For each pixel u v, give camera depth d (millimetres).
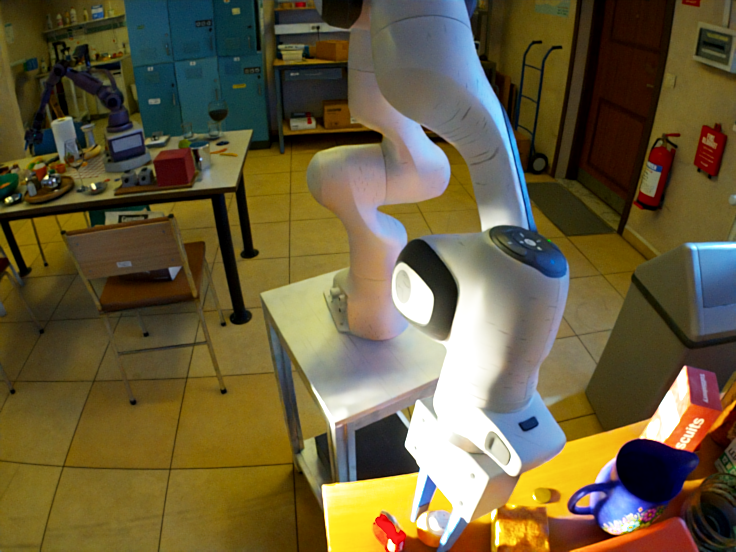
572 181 3689
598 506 458
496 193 467
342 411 747
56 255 2609
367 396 777
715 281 1092
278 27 3922
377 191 738
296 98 4450
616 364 1477
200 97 3849
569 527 488
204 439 1532
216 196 1752
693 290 1088
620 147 3025
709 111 1941
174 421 1591
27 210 1550
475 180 490
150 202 1732
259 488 1375
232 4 3376
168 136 2200
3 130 3951
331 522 510
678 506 486
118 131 1792
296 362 861
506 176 456
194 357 1896
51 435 1458
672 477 439
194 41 3559
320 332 920
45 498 1221
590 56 3116
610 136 3127
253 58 3742
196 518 1258
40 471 1310
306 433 1581
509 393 349
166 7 3341
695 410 448
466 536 491
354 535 495
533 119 3971
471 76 412
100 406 1616
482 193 485
